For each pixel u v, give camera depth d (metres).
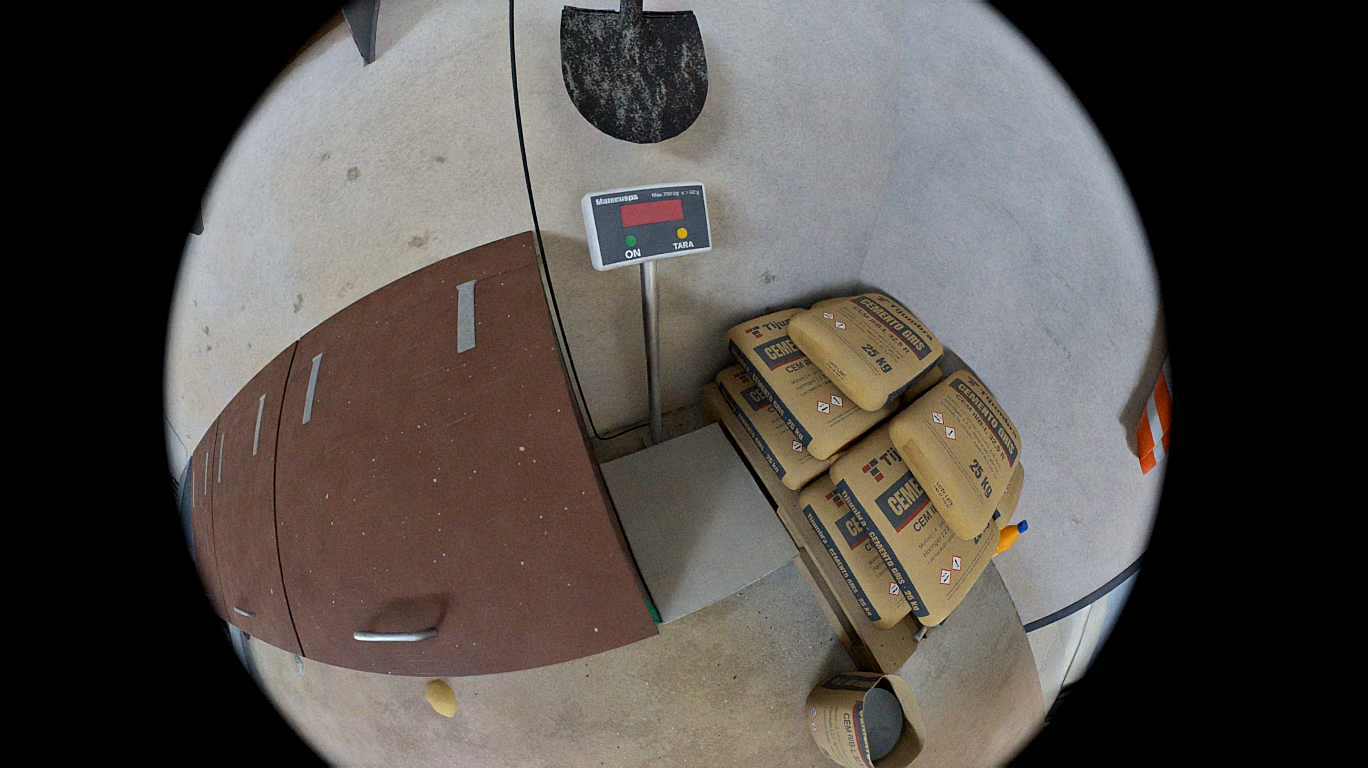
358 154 0.263
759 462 0.953
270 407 0.292
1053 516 0.410
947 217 0.667
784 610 0.750
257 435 0.250
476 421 0.374
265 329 0.300
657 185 0.496
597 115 0.373
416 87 0.240
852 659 0.597
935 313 0.872
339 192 0.287
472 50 0.241
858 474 0.601
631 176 0.596
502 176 0.480
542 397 0.402
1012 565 0.567
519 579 0.292
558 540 0.321
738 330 0.935
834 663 0.604
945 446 0.479
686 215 0.538
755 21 0.342
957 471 0.439
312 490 0.264
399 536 0.282
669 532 0.857
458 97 0.309
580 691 0.581
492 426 0.374
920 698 0.414
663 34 0.313
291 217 0.224
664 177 0.625
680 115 0.418
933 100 0.438
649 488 0.955
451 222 0.492
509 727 0.451
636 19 0.269
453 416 0.372
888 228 0.931
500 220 0.545
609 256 0.522
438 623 0.241
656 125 0.419
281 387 0.321
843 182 0.790
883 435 0.645
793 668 0.617
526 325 0.453
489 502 0.329
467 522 0.312
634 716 0.536
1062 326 0.363
